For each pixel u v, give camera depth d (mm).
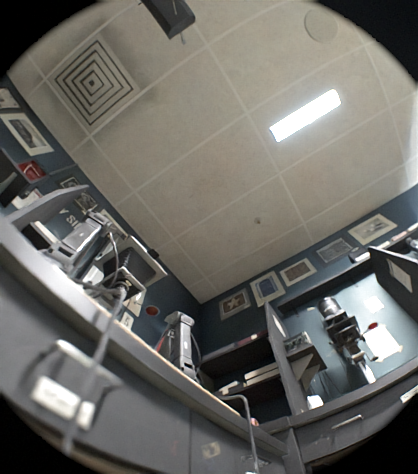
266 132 1912
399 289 1314
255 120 1865
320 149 1982
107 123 1829
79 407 191
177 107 1801
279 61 1660
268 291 2278
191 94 1760
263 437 540
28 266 263
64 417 218
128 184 2070
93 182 2045
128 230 2180
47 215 946
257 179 2096
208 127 1880
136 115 1814
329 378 1231
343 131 1914
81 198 1778
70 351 243
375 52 1589
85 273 1281
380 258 1380
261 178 2093
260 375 1403
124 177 2040
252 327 2051
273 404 1424
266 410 1417
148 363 358
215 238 2360
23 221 598
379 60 1621
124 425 277
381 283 1578
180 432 352
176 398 401
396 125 1880
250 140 1938
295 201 2206
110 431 254
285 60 1656
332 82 1730
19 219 525
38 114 1747
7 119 1392
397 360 1180
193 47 1602
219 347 2084
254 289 2417
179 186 2100
